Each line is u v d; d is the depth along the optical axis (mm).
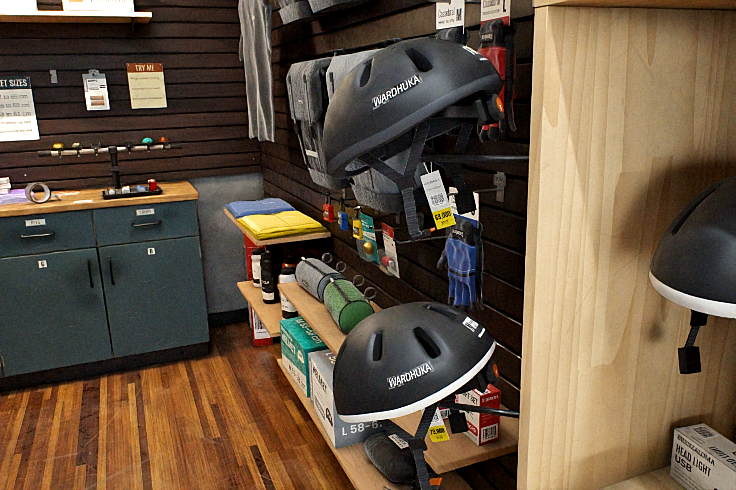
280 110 2899
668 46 721
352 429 1755
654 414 860
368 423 1769
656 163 755
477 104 750
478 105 750
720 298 549
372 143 749
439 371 811
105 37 3011
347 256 2258
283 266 2603
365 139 752
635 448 861
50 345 2822
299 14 1982
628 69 706
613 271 769
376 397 839
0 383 2833
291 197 2909
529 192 714
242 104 3319
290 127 2771
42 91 2949
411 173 761
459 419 1001
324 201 2436
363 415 859
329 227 2417
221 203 3418
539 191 697
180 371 2999
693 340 722
